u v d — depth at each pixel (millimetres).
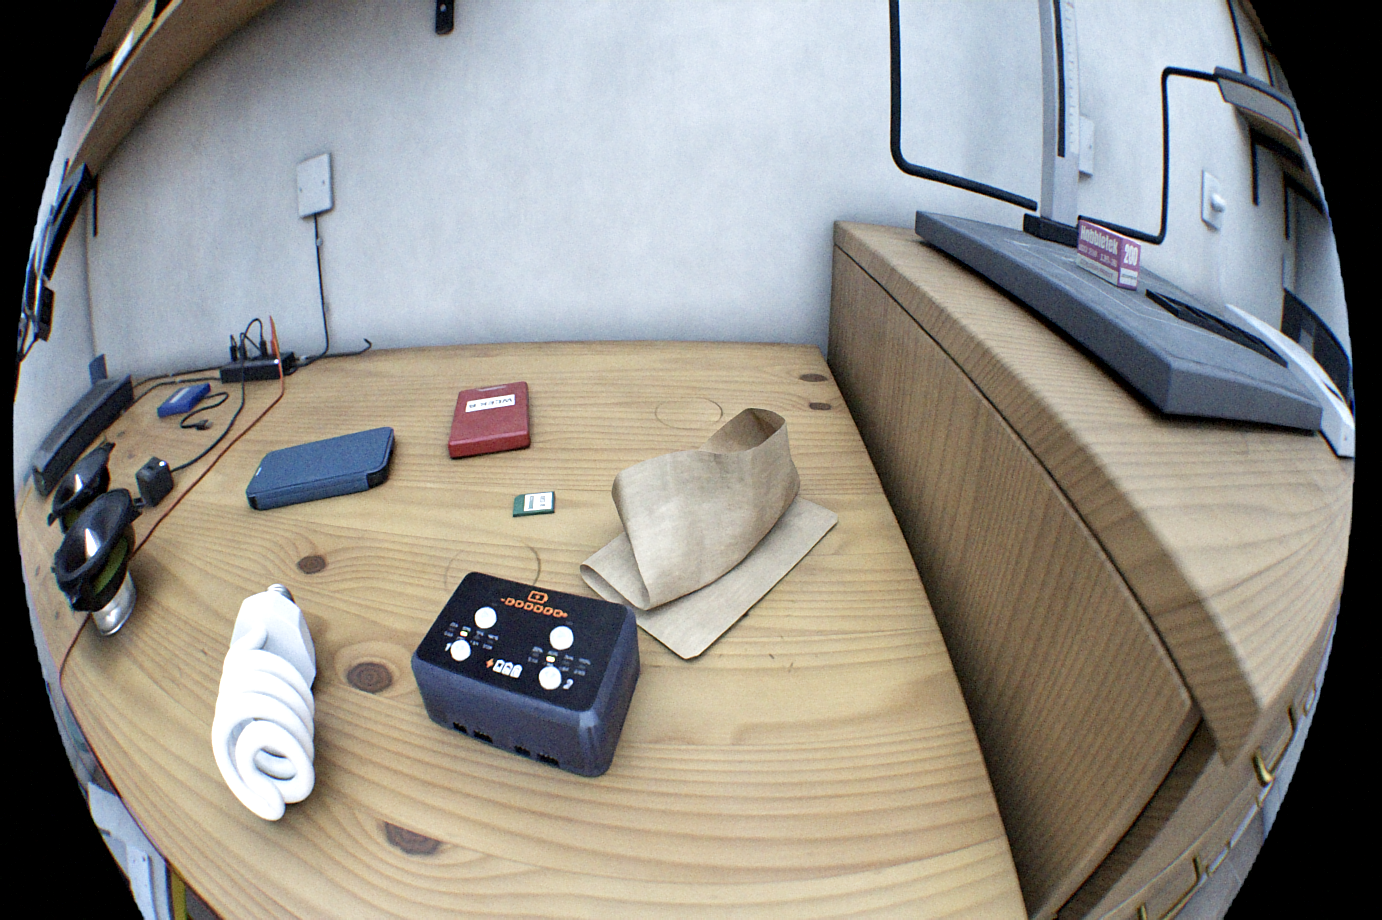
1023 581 230
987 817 194
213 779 172
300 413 562
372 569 345
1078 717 165
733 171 649
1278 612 77
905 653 291
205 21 396
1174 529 128
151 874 192
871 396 519
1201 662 96
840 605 329
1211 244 588
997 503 265
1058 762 172
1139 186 585
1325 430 174
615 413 549
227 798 167
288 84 584
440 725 248
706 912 177
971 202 638
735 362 661
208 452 477
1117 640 148
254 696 168
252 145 616
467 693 230
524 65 602
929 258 481
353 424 535
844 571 355
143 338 744
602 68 604
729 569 351
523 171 655
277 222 670
